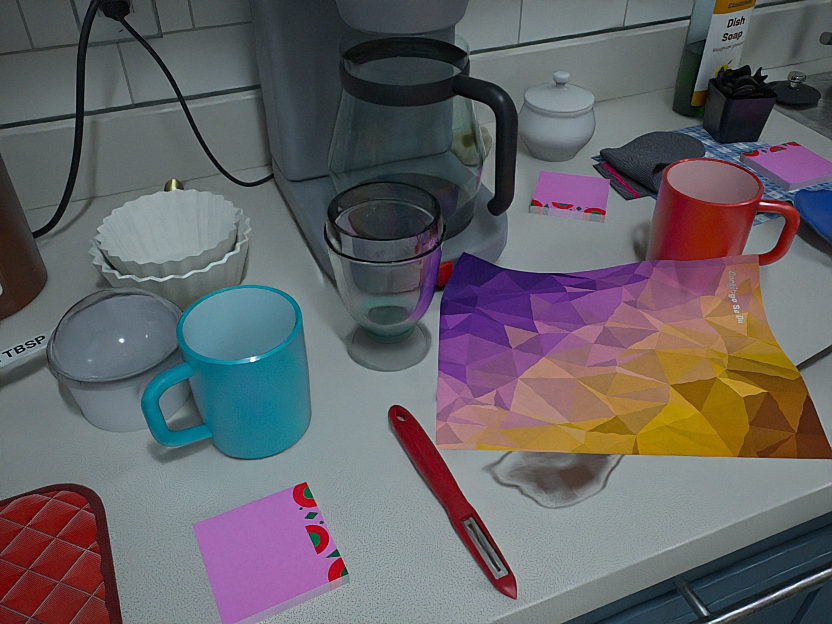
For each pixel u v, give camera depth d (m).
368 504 0.497
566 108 0.814
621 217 0.771
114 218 0.658
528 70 0.920
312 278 0.693
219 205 0.683
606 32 0.967
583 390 0.577
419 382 0.586
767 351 0.607
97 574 0.448
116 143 0.781
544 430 0.545
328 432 0.547
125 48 0.752
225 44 0.787
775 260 0.657
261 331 0.549
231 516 0.479
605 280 0.682
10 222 0.627
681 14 0.987
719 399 0.563
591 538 0.476
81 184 0.792
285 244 0.737
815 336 0.626
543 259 0.714
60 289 0.682
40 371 0.599
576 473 0.516
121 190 0.812
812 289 0.675
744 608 0.554
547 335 0.628
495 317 0.646
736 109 0.862
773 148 0.864
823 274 0.693
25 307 0.662
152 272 0.609
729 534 0.493
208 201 0.689
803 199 0.765
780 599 0.563
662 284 0.665
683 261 0.645
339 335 0.630
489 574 0.450
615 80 0.980
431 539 0.476
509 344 0.619
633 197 0.798
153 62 0.770
